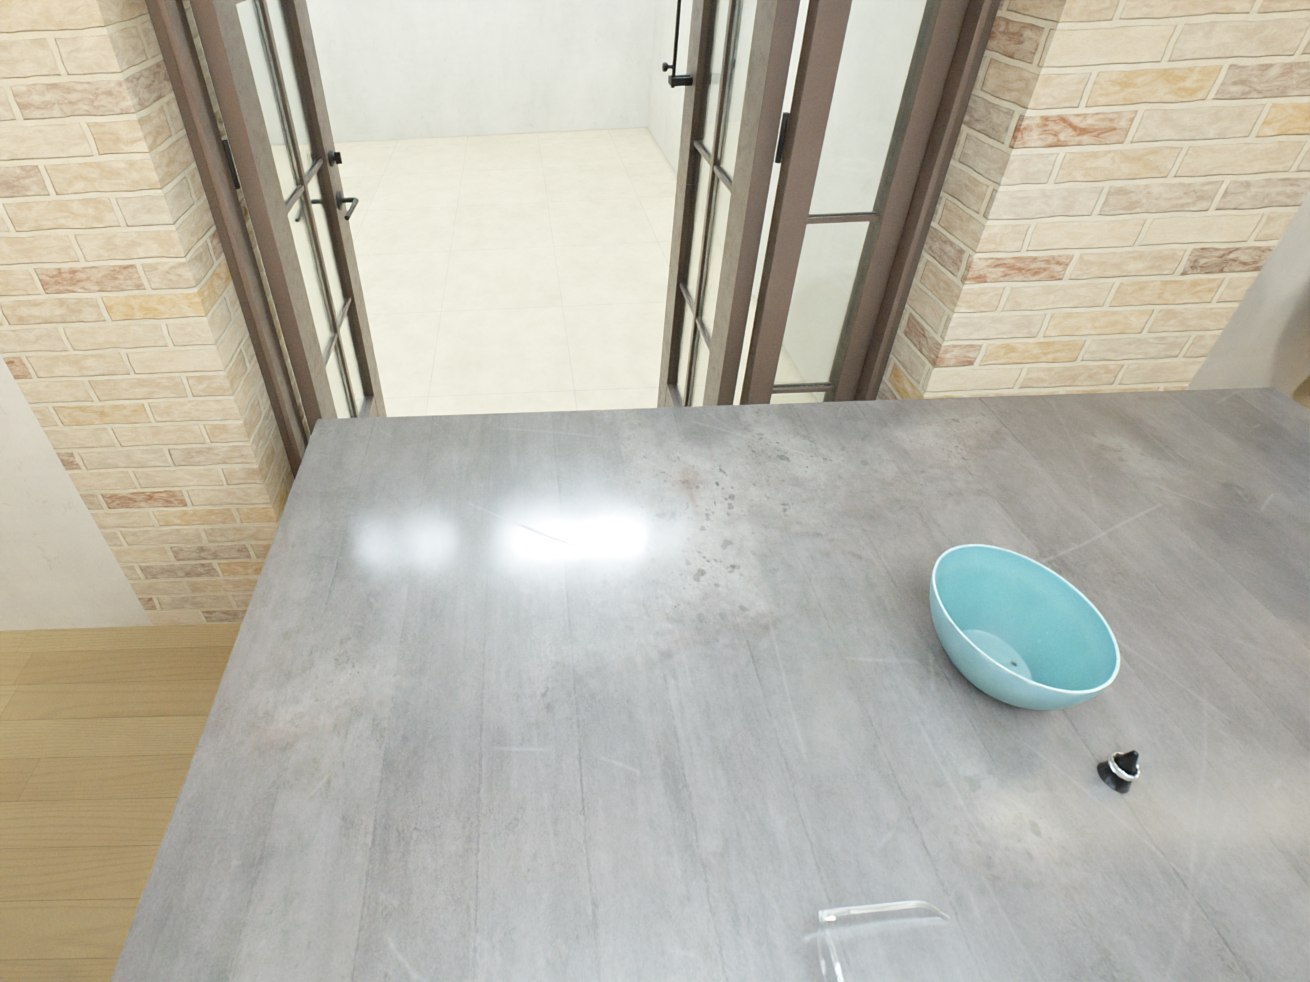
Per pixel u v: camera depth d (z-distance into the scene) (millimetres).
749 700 803
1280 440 1116
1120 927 616
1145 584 906
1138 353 1321
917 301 1385
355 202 1888
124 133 1082
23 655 1743
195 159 1251
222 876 682
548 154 4893
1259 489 1032
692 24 1717
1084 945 607
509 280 3316
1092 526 990
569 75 5132
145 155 1102
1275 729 749
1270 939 604
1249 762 723
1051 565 938
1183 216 1164
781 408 1245
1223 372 1607
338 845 700
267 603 948
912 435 1168
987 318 1276
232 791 748
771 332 1475
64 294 1244
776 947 616
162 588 1711
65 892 1312
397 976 612
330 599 949
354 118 5305
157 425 1417
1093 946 606
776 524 1021
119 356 1320
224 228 1327
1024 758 737
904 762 739
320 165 1798
